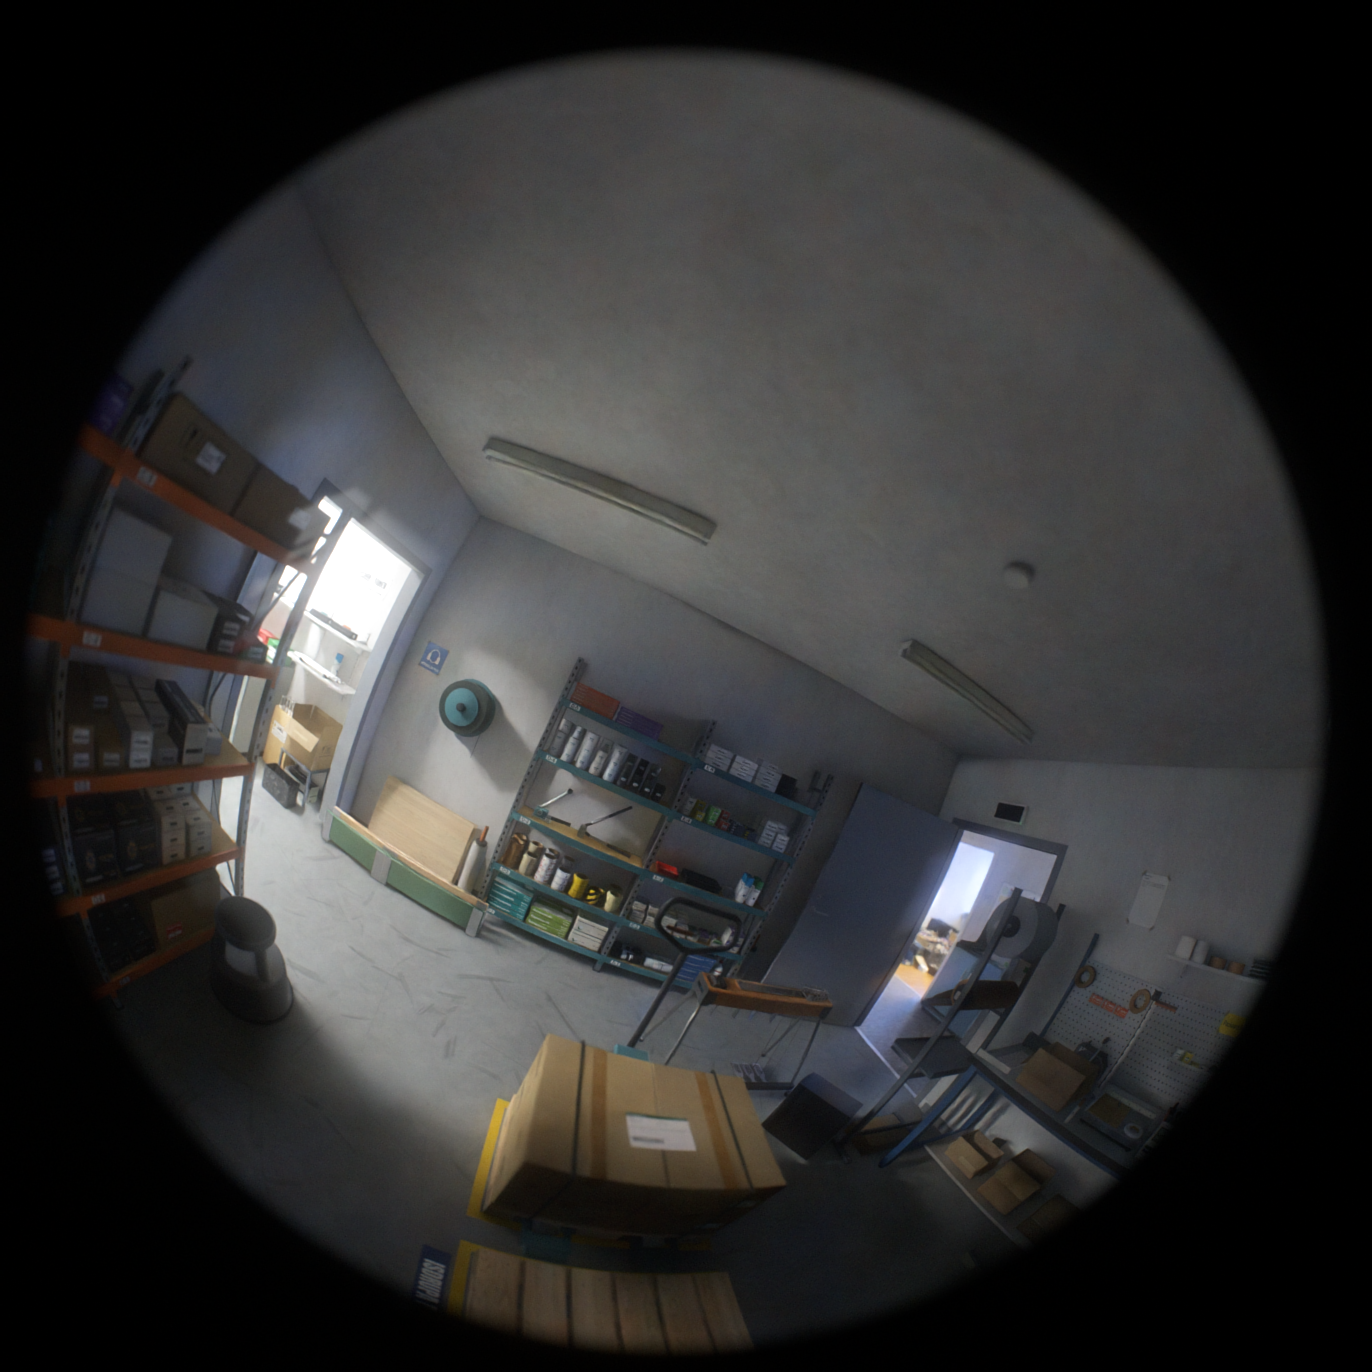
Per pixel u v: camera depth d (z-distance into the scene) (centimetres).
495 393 125.2
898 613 169.1
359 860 209.0
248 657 84.7
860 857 275.4
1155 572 53.1
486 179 26.9
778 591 209.8
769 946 287.9
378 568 264.7
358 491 145.3
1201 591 39.6
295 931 119.0
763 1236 51.1
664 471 148.1
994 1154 60.4
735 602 251.5
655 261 55.9
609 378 104.2
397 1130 59.3
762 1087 158.0
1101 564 69.5
